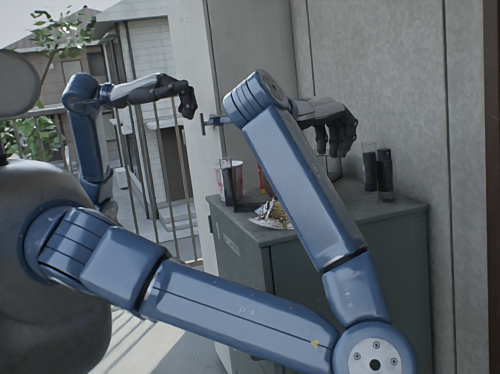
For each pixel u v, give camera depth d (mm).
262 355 758
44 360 920
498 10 886
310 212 801
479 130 994
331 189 831
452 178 1091
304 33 1621
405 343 722
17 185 897
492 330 1037
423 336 1236
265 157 842
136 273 800
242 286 788
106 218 852
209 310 780
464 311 1131
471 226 1062
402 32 1161
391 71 1226
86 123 1407
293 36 1700
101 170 1542
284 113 860
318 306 1135
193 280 794
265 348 756
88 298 992
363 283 761
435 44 1067
